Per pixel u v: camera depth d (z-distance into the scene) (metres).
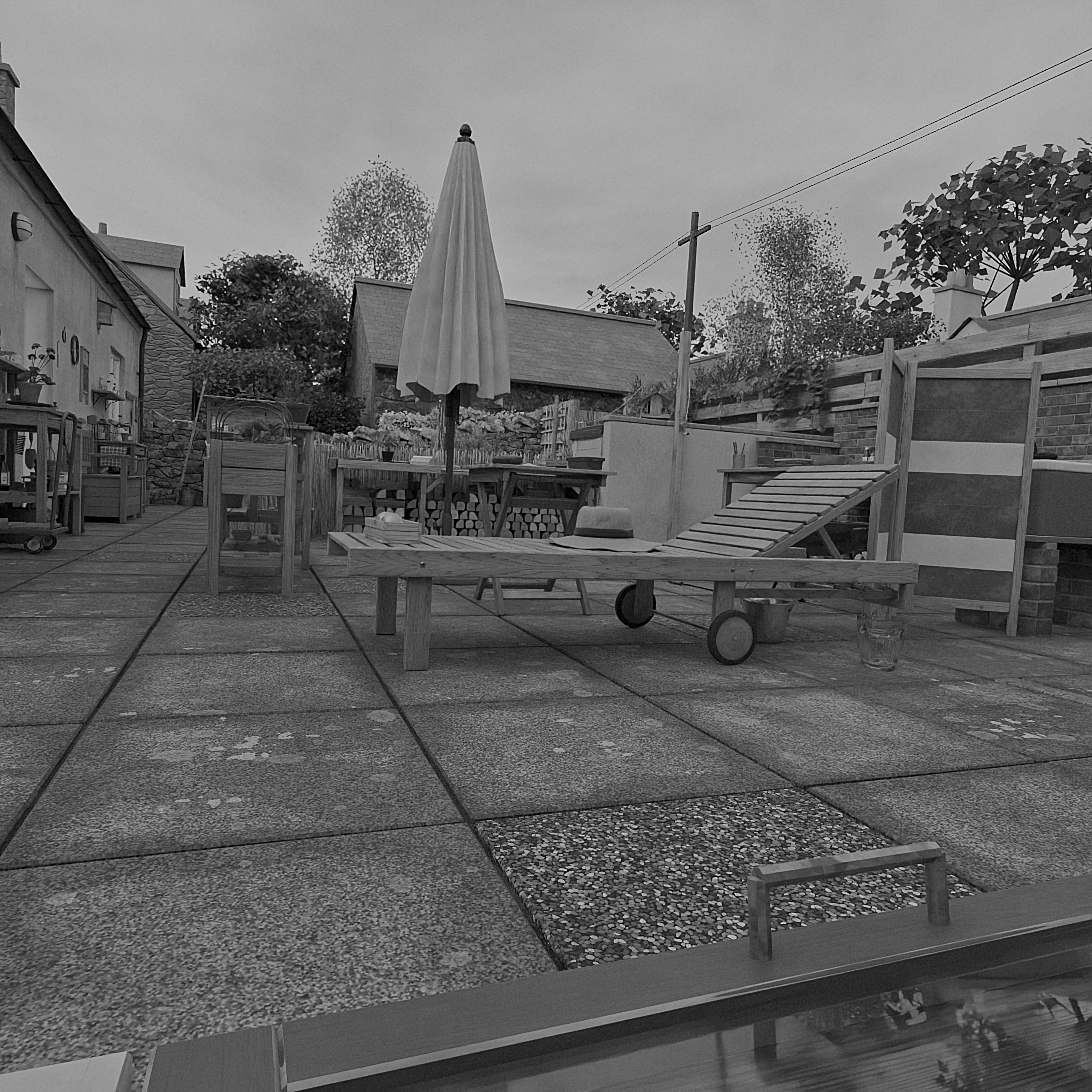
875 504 2.929
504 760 1.399
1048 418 5.714
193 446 12.548
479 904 0.906
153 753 1.340
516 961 0.800
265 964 0.772
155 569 3.907
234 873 0.946
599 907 0.916
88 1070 0.269
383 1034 0.290
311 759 1.354
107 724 1.479
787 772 1.418
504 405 14.717
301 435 4.210
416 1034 0.290
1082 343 5.731
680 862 1.042
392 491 6.808
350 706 1.692
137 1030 0.671
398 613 2.959
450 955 0.804
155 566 4.035
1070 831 1.221
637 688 1.985
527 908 0.917
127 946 0.789
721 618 2.307
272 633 2.438
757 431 7.557
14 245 5.548
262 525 5.206
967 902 0.421
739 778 1.373
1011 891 0.437
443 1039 0.286
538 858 1.031
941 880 0.392
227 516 4.109
